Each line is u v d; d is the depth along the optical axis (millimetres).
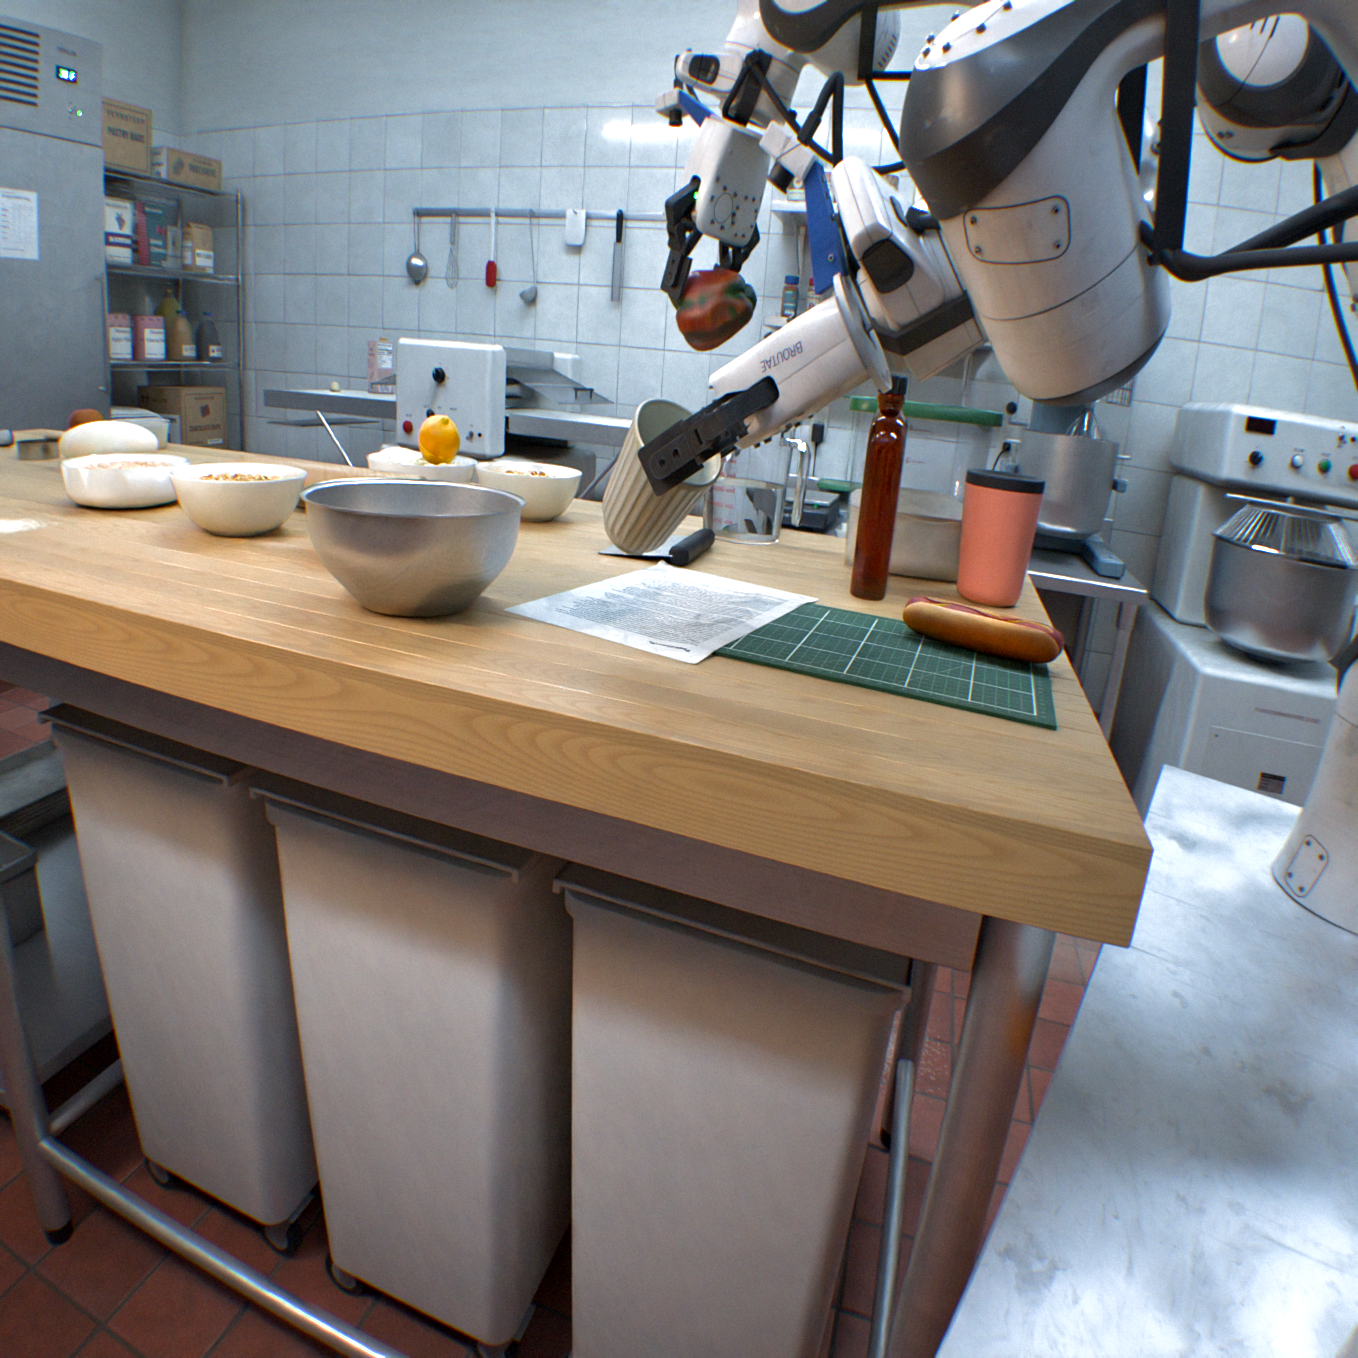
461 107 3470
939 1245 584
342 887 859
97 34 3417
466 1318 971
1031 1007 530
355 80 3600
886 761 529
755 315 3265
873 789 495
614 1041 789
